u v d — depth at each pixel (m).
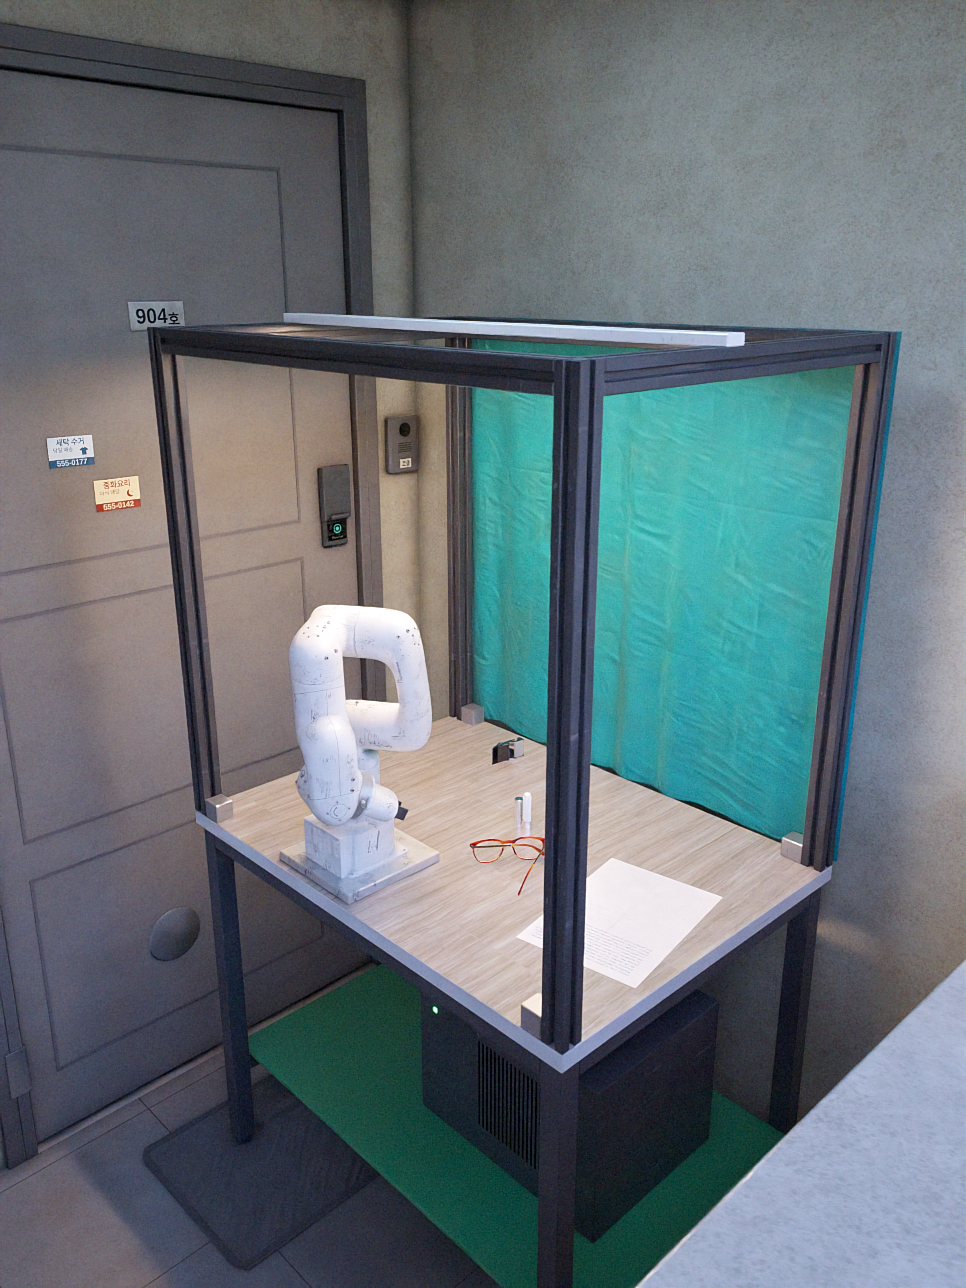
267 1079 2.497
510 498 2.280
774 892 1.801
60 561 2.046
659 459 1.973
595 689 2.217
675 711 2.066
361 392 2.420
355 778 1.623
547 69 2.065
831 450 1.729
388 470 2.524
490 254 2.274
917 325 1.674
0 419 1.912
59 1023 2.282
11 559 1.982
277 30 2.100
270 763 2.507
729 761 2.015
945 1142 0.751
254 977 2.628
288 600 2.434
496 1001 1.533
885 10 1.610
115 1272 2.038
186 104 2.014
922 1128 0.763
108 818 2.246
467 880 1.835
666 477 1.972
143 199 1.998
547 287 2.183
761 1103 2.270
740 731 1.978
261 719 2.459
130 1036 2.416
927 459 1.709
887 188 1.662
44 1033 2.263
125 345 2.037
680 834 1.985
